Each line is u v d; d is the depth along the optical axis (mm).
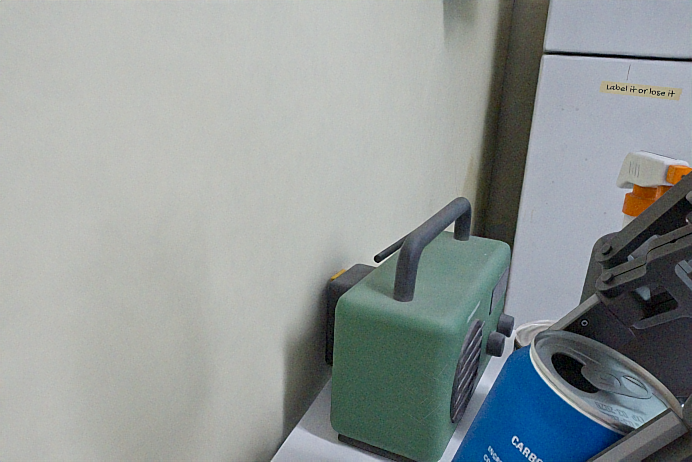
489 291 575
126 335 329
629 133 1548
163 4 316
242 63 403
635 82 1510
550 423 186
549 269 1721
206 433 434
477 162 1808
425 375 482
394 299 502
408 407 498
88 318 298
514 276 1762
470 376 545
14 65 236
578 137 1593
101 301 306
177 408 391
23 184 249
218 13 366
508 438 198
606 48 1511
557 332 226
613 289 228
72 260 282
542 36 2125
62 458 296
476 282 551
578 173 1619
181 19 333
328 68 551
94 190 289
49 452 287
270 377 532
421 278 550
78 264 286
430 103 1013
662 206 240
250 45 409
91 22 271
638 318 231
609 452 174
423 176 1051
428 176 1096
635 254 293
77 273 286
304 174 535
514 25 2146
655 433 166
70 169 272
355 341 504
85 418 308
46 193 261
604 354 226
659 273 215
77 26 263
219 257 413
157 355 360
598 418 182
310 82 516
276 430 566
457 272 569
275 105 459
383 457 534
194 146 364
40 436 280
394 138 819
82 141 276
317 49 520
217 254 410
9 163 241
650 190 568
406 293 497
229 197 414
